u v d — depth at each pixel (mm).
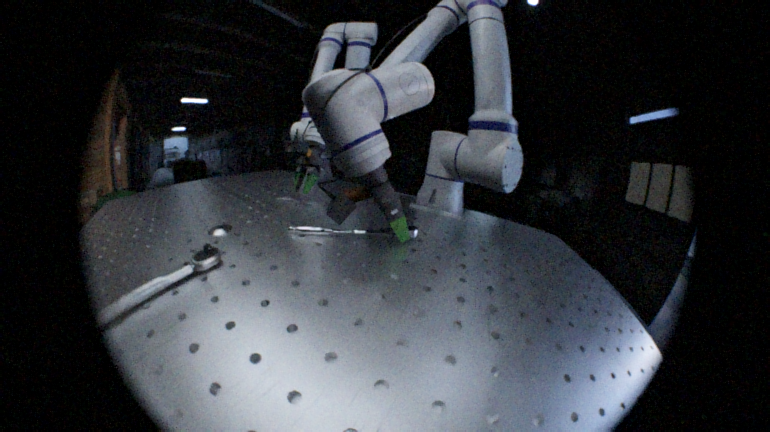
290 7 2224
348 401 87
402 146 3516
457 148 511
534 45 2025
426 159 3397
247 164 6171
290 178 934
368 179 295
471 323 175
